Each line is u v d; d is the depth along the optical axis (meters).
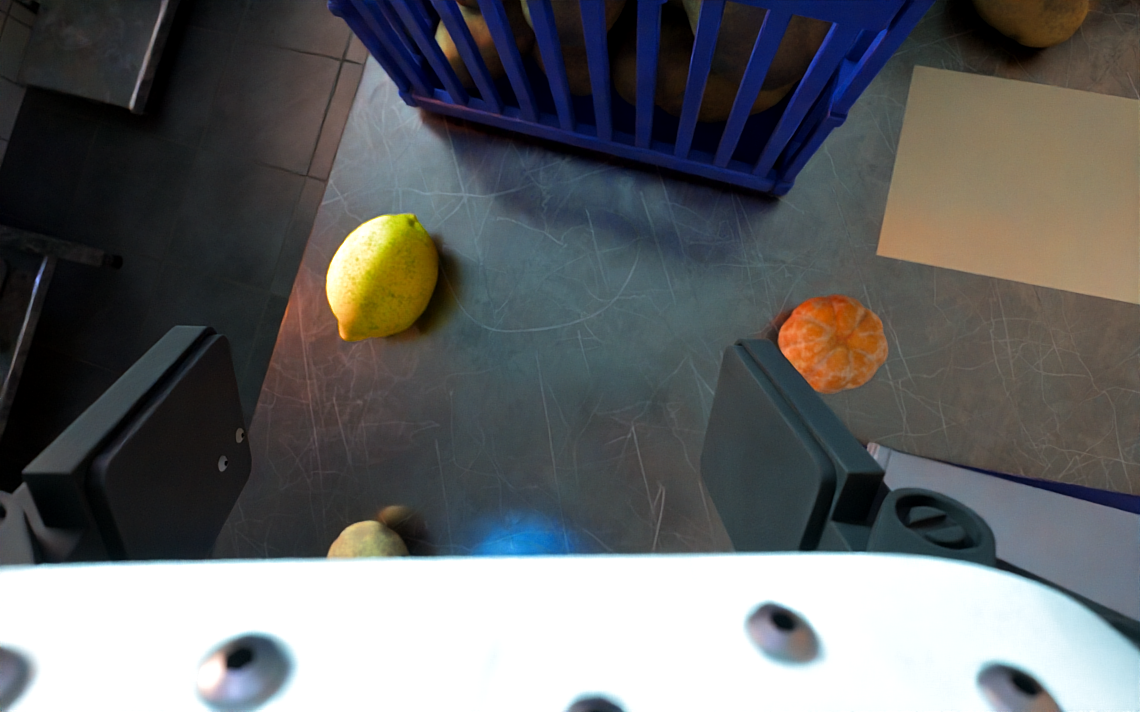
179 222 1.516
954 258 0.441
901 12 0.232
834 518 0.079
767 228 0.459
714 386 0.457
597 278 0.473
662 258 0.467
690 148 0.436
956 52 0.450
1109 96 0.435
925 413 0.438
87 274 1.539
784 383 0.094
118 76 1.455
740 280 0.459
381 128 0.502
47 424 1.527
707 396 0.457
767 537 0.092
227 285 1.489
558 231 0.478
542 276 0.478
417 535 0.477
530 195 0.483
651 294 0.467
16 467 1.531
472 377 0.480
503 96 0.478
